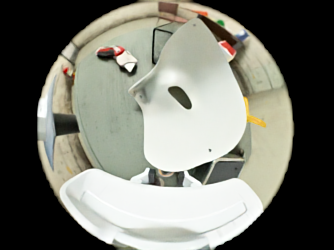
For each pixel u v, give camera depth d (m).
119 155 0.116
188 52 0.055
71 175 0.296
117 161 0.116
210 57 0.053
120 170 0.117
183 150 0.104
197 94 0.088
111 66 0.101
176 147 0.109
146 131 0.118
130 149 0.118
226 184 0.053
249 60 0.455
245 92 1.071
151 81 0.085
